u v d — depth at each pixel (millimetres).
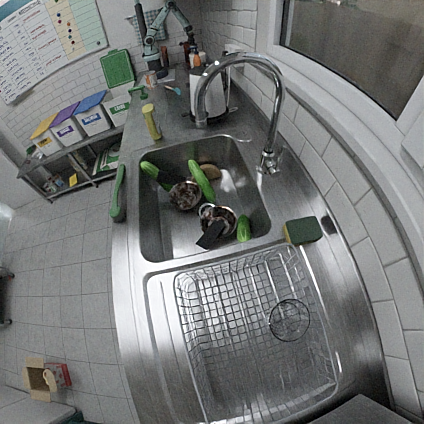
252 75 612
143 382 277
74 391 723
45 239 1472
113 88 1214
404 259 196
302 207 487
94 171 1624
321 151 392
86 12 628
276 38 440
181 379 287
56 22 577
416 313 152
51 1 434
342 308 335
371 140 247
